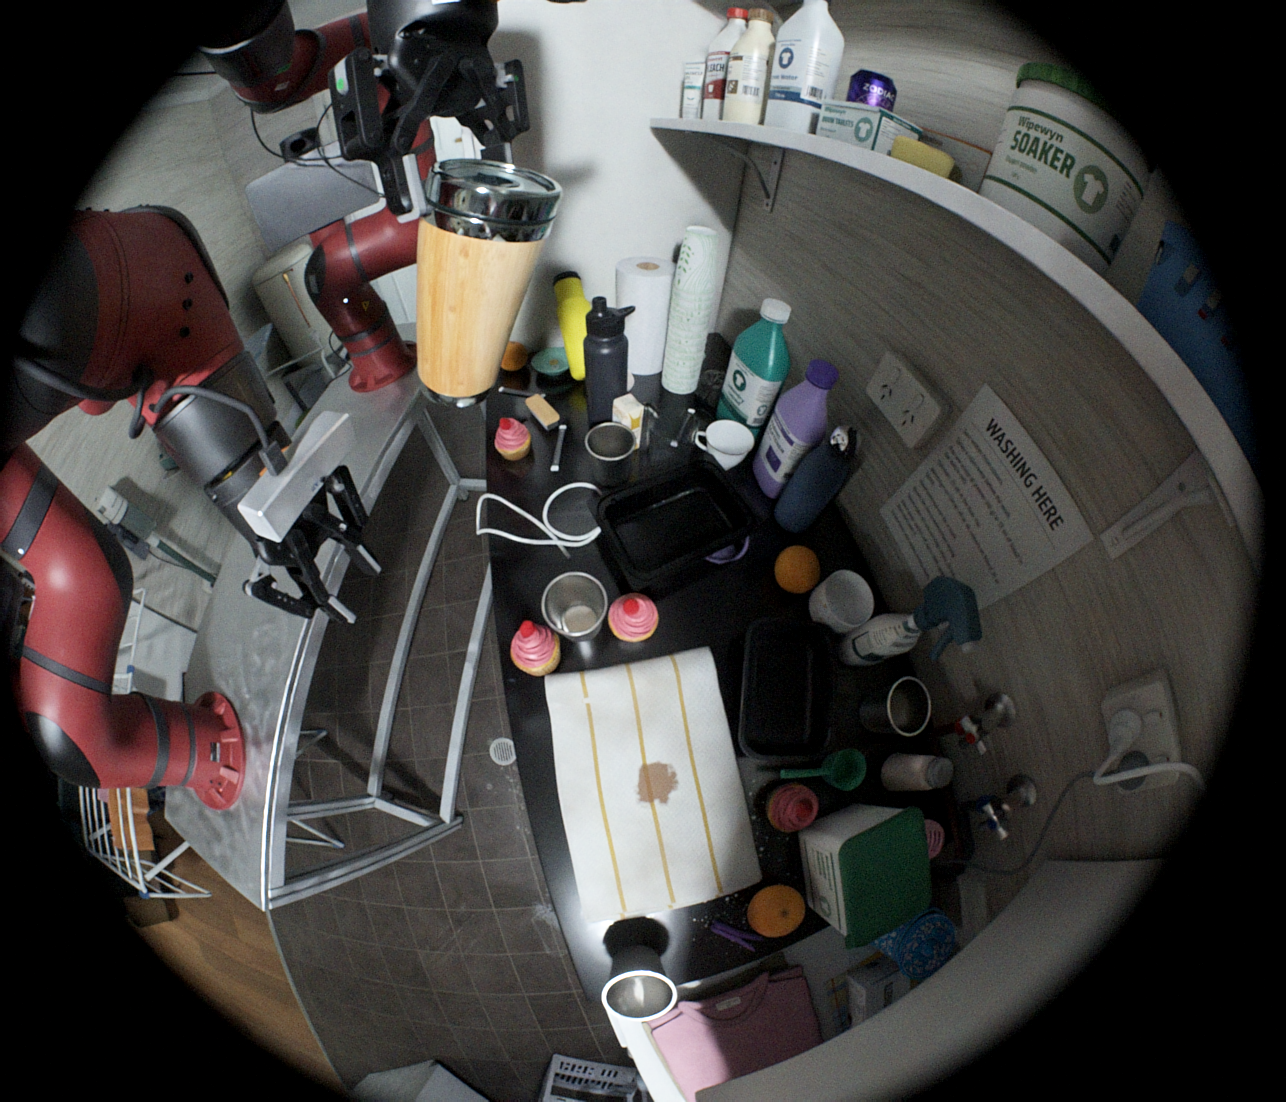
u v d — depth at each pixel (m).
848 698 0.442
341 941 0.574
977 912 0.210
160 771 0.157
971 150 0.133
